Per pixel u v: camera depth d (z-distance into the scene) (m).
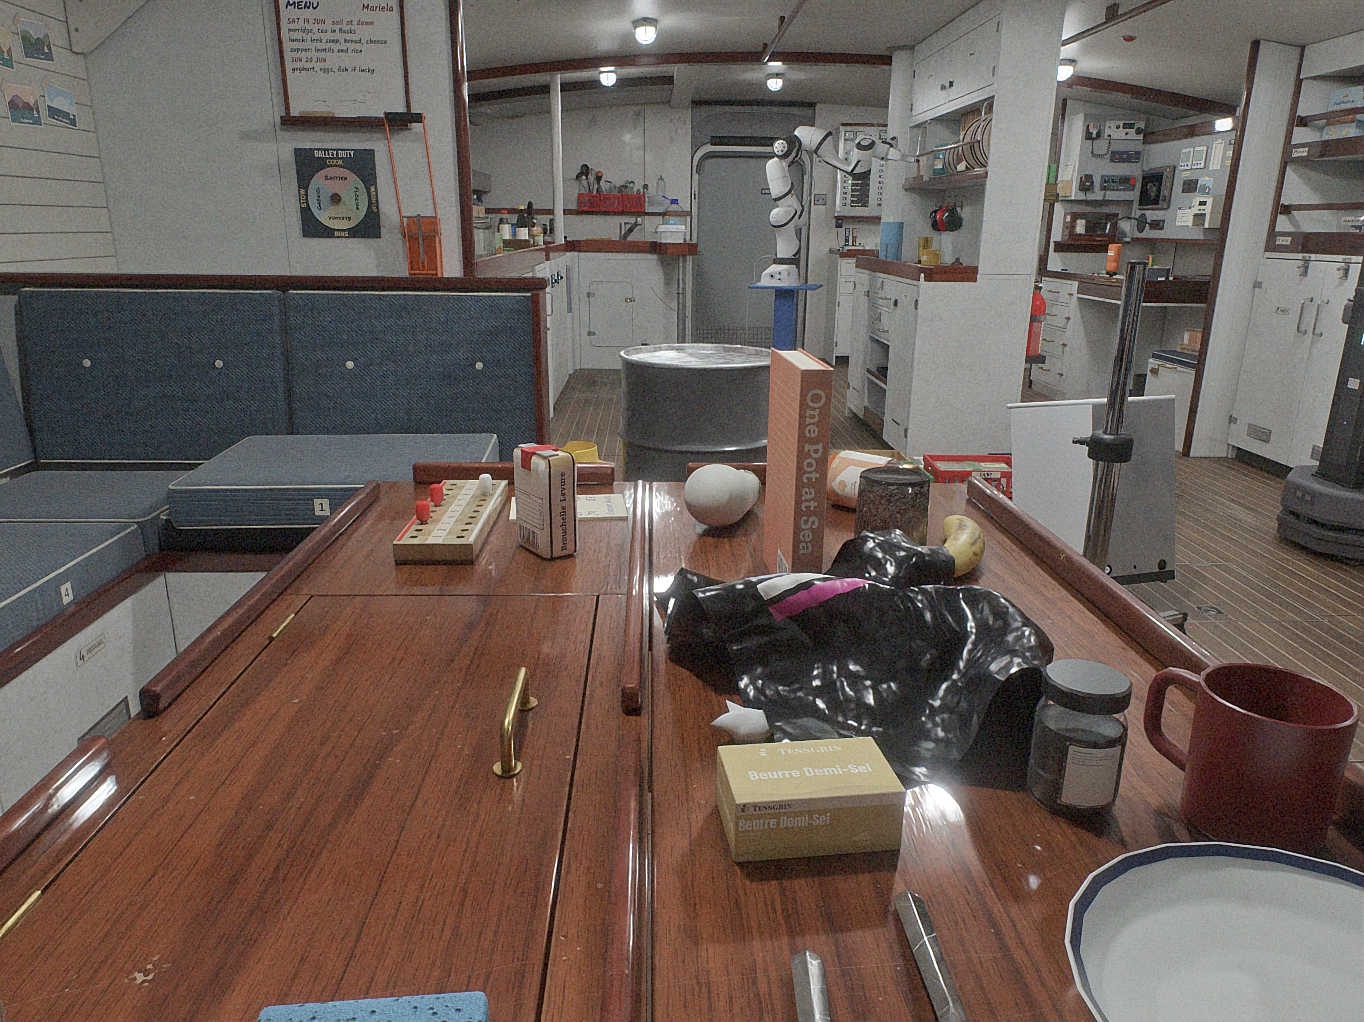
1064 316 6.198
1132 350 2.107
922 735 0.675
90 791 0.606
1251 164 4.405
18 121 2.602
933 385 4.269
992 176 4.016
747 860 0.546
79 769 0.599
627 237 7.726
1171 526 2.841
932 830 0.578
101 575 1.917
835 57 5.447
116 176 3.009
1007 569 1.024
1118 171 6.183
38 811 0.558
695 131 7.674
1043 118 3.957
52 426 2.462
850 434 5.218
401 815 0.586
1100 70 5.318
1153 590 3.015
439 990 0.453
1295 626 2.753
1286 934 0.485
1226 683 0.601
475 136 7.596
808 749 0.590
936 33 4.741
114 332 2.427
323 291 2.440
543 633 0.848
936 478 3.706
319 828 0.572
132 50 2.907
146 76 2.929
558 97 5.665
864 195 7.673
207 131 2.981
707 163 7.819
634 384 2.612
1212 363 4.673
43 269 2.713
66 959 0.469
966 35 4.290
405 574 0.985
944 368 4.248
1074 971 0.421
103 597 1.870
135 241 3.068
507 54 5.062
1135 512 2.799
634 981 0.436
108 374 2.445
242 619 0.836
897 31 4.804
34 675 1.670
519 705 0.717
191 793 0.605
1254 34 4.199
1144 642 0.828
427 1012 0.400
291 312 2.436
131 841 0.558
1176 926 0.487
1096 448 2.170
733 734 0.664
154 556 2.071
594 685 0.754
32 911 0.501
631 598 0.872
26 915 0.498
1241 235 4.498
